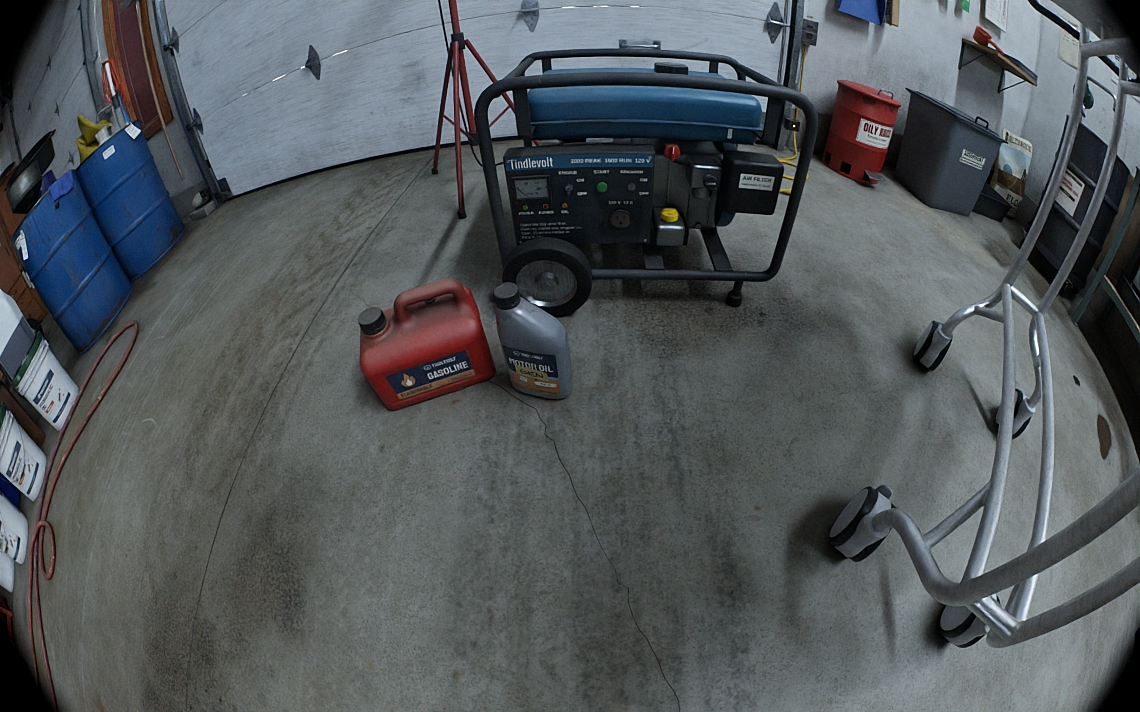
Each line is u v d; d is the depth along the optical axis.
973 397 0.623
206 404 0.729
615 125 0.639
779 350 0.762
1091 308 0.778
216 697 0.284
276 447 0.653
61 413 0.624
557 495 0.593
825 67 1.287
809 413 0.656
